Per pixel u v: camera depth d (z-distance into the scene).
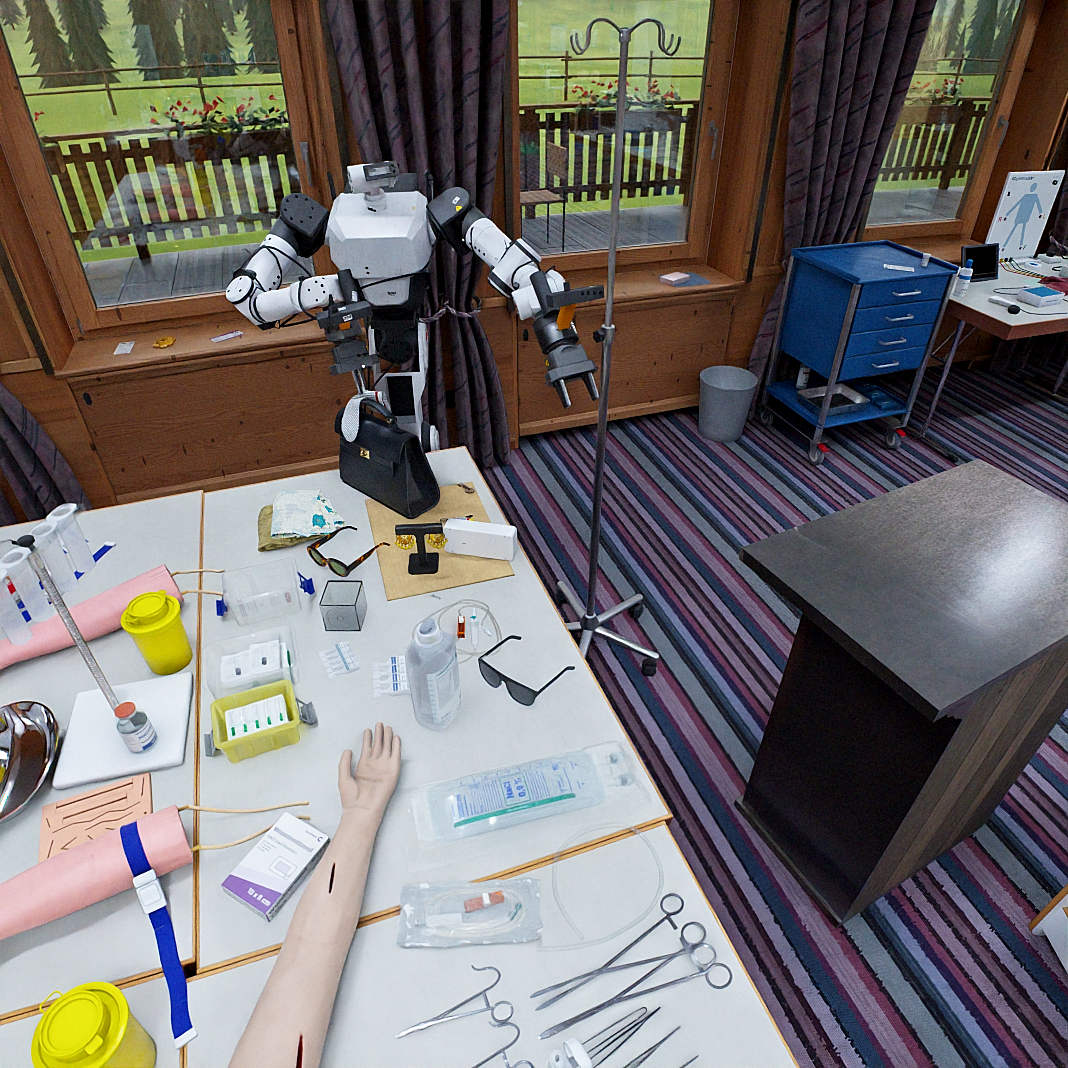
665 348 3.550
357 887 1.015
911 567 1.421
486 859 1.109
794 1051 1.511
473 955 0.994
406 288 1.980
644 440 3.655
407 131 2.521
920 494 1.633
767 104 2.994
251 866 1.070
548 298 1.443
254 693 1.377
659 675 2.389
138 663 1.438
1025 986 1.600
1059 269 3.646
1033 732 1.579
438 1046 0.902
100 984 0.834
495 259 1.813
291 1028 0.836
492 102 2.489
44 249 2.668
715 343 3.634
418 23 2.417
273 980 0.888
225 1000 0.943
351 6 2.182
